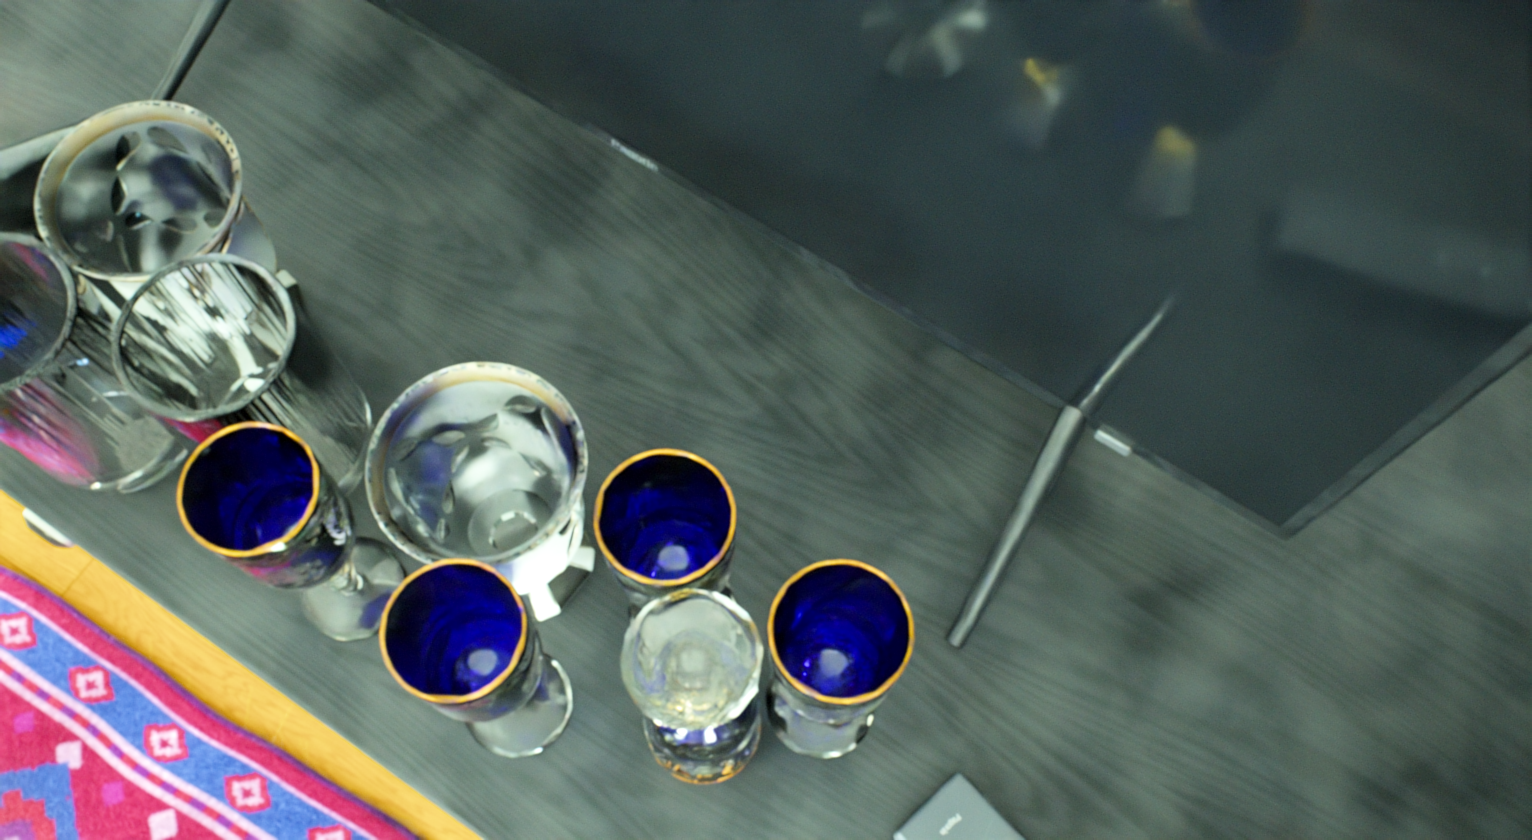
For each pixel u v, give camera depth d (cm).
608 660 68.6
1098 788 66.4
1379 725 67.5
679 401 73.4
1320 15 38.2
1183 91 43.8
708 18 56.4
